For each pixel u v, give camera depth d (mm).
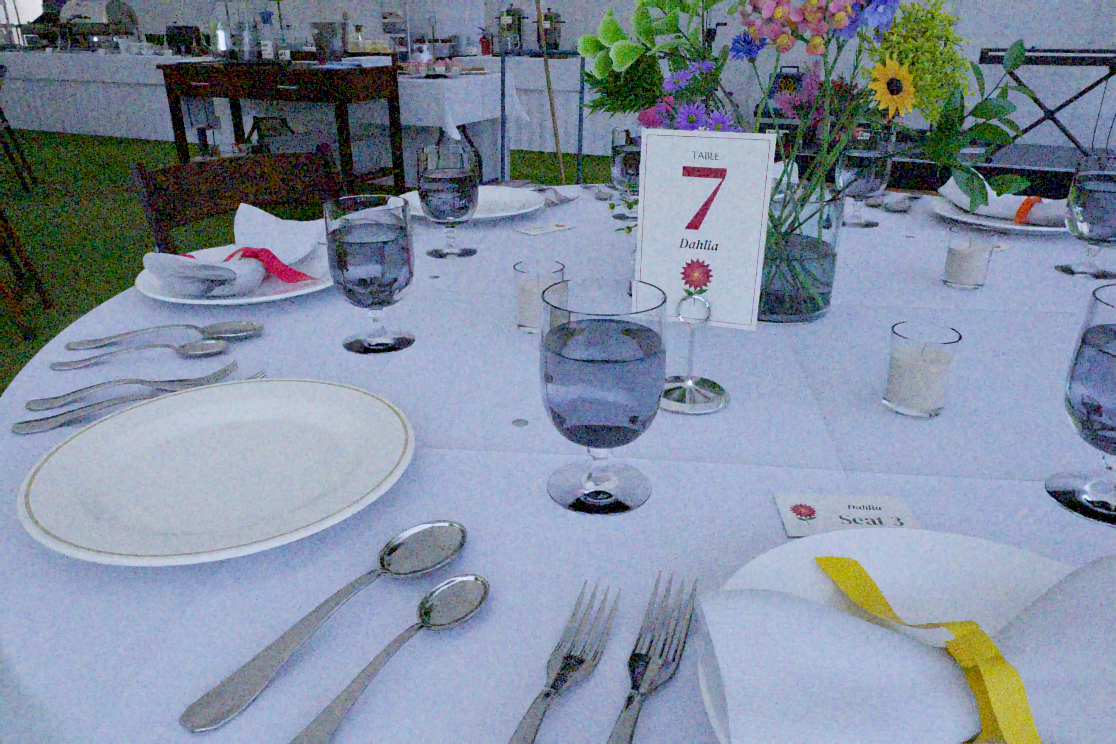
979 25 6125
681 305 661
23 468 581
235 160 1836
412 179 5538
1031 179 5177
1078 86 5995
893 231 1235
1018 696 334
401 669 401
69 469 543
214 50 4621
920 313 889
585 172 6133
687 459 593
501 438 623
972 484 561
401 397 691
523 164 6543
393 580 465
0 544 497
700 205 627
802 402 682
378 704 380
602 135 6802
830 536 466
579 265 1064
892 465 585
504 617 436
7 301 2870
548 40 7153
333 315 884
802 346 799
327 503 504
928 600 436
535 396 693
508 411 666
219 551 453
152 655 410
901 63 768
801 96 945
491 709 378
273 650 401
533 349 792
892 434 629
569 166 6423
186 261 900
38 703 394
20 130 8606
